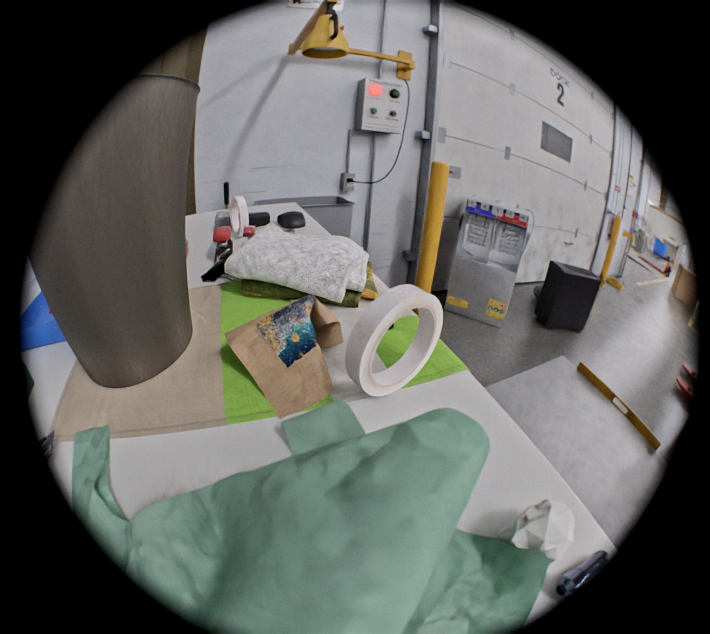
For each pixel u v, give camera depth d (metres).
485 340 1.941
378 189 1.903
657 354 1.924
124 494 0.158
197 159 1.369
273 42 1.094
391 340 0.364
